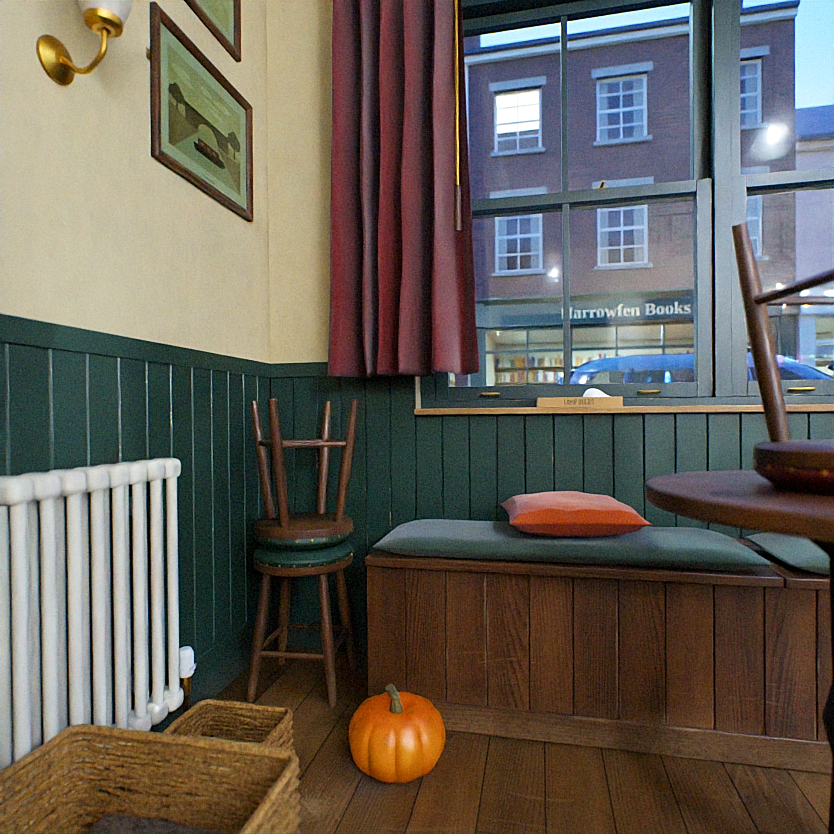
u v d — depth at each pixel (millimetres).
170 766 1011
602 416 1846
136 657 1267
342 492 1748
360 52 1942
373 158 1889
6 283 1061
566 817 1194
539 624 1475
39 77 1135
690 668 1397
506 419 1914
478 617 1510
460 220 1751
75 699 1092
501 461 1919
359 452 2029
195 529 1640
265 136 2079
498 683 1501
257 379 2011
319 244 2054
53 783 1012
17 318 1076
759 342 963
